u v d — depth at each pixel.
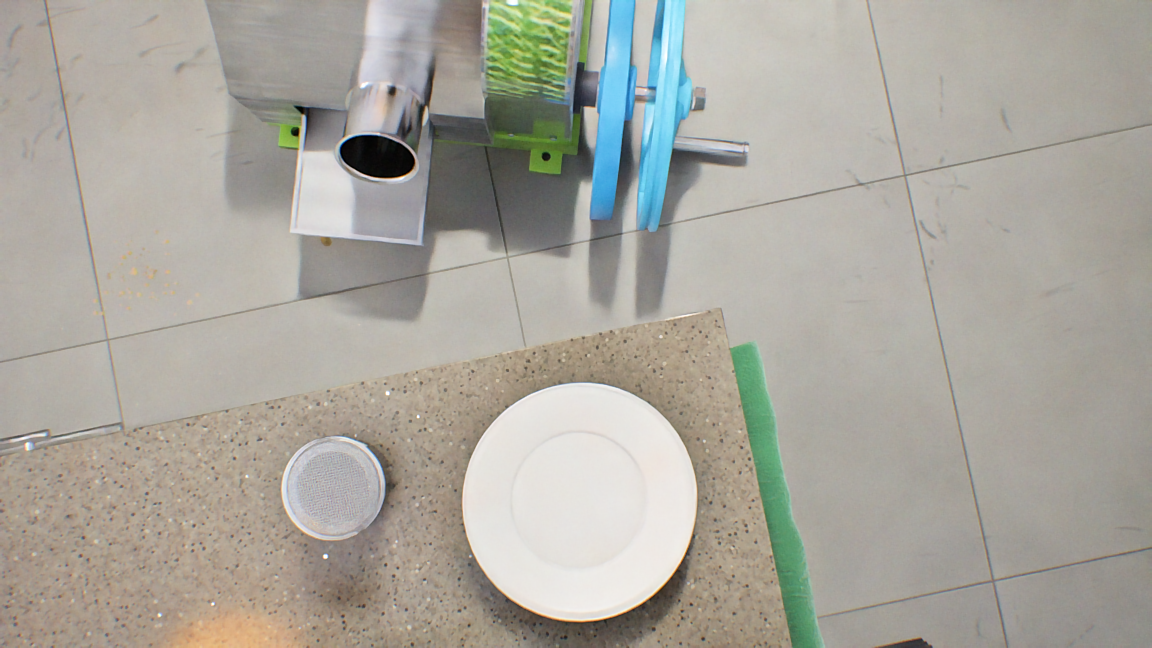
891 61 2.017
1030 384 1.992
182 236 2.004
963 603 1.975
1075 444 1.987
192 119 2.013
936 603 1.975
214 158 2.010
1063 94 2.014
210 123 2.013
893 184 2.007
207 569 1.086
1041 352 1.994
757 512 1.088
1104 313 1.997
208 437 1.092
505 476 1.054
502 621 1.084
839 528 1.981
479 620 1.084
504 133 1.917
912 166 2.009
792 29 2.020
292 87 1.716
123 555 1.087
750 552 1.086
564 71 1.594
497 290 2.000
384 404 1.093
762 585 1.085
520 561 1.049
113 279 2.001
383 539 1.087
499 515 1.051
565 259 2.002
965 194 2.006
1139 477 1.985
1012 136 2.011
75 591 1.085
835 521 1.982
